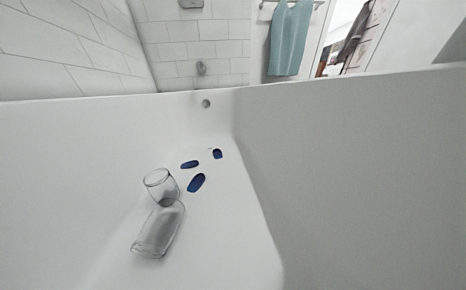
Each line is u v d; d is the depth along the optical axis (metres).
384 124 0.127
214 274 0.221
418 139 0.104
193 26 0.621
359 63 1.588
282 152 0.346
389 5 1.113
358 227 0.155
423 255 0.102
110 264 0.234
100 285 0.207
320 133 0.213
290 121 0.302
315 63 1.240
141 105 0.492
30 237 0.168
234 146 0.719
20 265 0.153
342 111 0.171
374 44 1.272
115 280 0.215
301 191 0.266
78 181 0.242
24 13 0.222
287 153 0.322
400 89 0.113
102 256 0.239
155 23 0.593
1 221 0.148
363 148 0.148
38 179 0.187
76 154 0.247
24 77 0.218
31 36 0.231
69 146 0.236
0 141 0.157
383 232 0.130
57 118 0.224
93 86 0.356
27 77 0.222
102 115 0.319
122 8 0.506
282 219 0.299
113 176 0.320
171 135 0.699
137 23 0.583
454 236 0.087
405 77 0.110
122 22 0.500
